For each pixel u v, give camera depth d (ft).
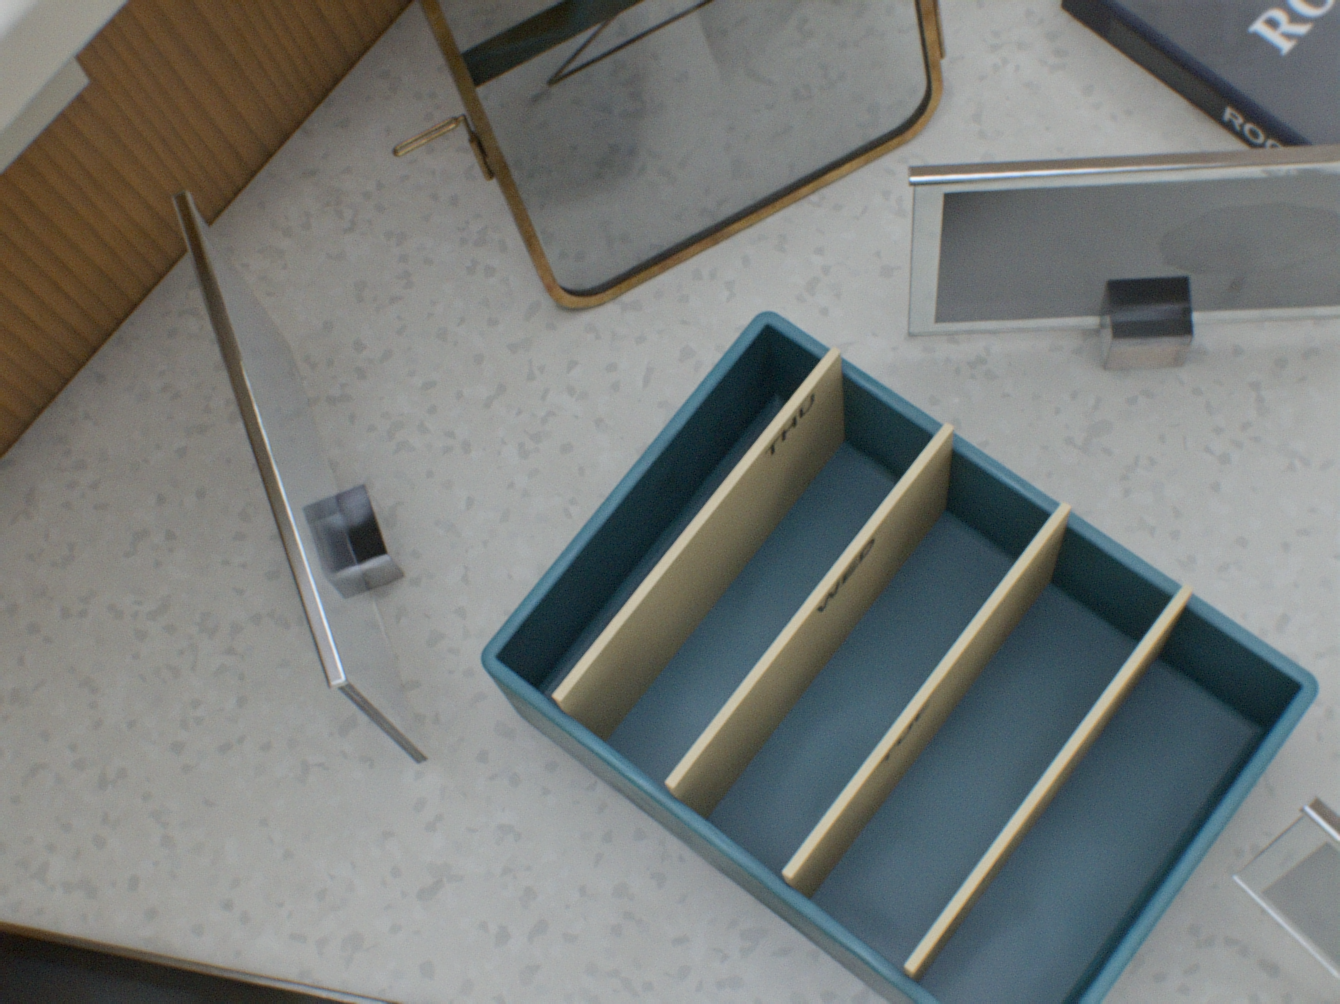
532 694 2.122
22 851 2.356
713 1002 2.226
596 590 2.305
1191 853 2.004
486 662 2.138
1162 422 2.394
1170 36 2.478
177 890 2.324
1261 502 2.351
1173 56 2.472
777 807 2.272
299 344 2.536
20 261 2.327
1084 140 2.524
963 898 1.953
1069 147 2.523
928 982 2.195
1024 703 2.284
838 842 2.130
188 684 2.404
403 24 2.674
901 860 2.240
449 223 2.571
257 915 2.305
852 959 2.060
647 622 2.155
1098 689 2.281
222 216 2.606
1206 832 2.009
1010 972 2.190
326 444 2.488
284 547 1.980
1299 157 2.011
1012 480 2.148
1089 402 2.411
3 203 2.241
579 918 2.269
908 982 1.990
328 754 2.359
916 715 2.037
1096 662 2.291
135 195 2.435
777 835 2.262
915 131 2.533
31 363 2.463
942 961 2.201
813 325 2.477
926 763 2.273
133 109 2.333
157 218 2.502
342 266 2.566
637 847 2.289
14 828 2.366
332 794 2.343
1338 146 2.011
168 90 2.366
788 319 2.483
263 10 2.427
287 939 2.293
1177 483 2.368
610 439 2.454
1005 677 2.296
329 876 2.312
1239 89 2.445
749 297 2.498
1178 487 2.366
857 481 2.389
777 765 2.288
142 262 2.531
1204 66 2.461
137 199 2.443
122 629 2.434
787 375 2.345
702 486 2.402
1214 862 2.223
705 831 2.057
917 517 2.246
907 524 2.221
